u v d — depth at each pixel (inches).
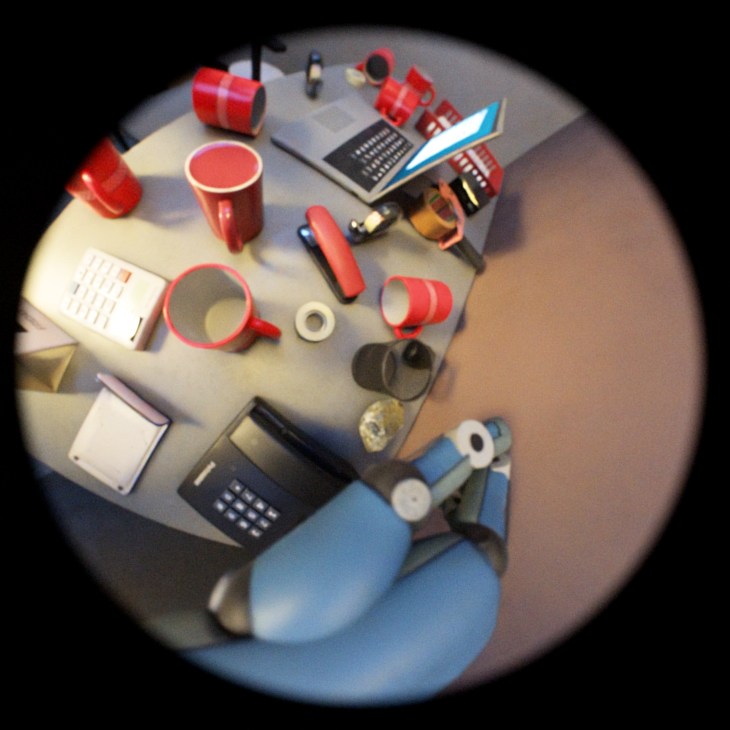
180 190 6.50
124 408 5.98
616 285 5.77
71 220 3.92
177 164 6.10
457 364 13.71
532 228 12.87
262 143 8.01
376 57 9.22
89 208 3.98
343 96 9.92
